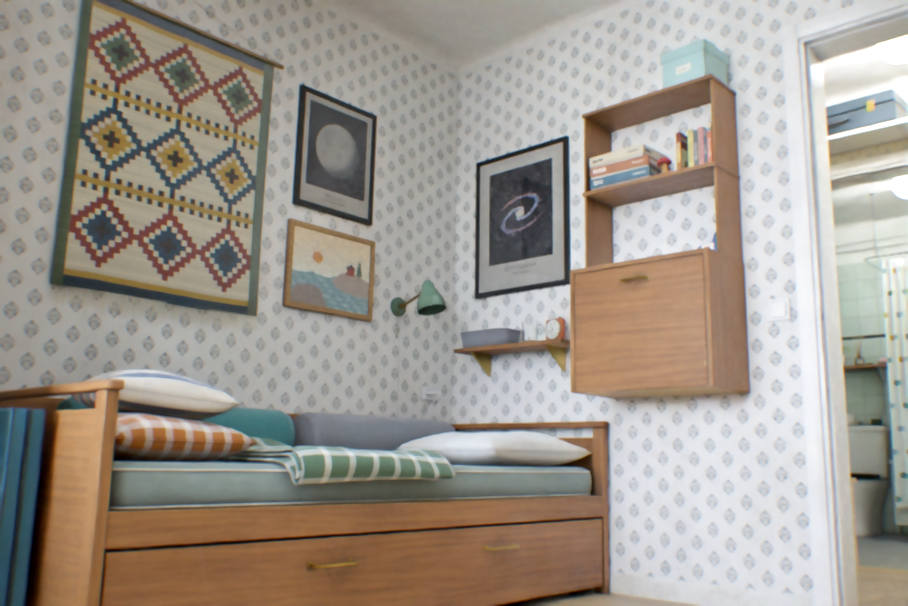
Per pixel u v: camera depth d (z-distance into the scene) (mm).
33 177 2632
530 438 3096
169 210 2954
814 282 2875
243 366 3126
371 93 3787
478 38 3971
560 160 3705
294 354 3306
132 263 2831
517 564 2829
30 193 2619
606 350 3060
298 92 3471
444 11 3738
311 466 2173
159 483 1941
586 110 3668
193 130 3059
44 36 2707
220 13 3226
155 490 1931
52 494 1973
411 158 3935
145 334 2851
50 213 2659
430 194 4006
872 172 4361
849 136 4222
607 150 3513
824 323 2860
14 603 1891
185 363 2951
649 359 2933
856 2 2920
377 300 3671
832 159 4488
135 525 1861
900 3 2808
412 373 3781
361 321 3588
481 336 3684
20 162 2607
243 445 2251
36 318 2591
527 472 2973
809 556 2751
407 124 3941
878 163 4311
